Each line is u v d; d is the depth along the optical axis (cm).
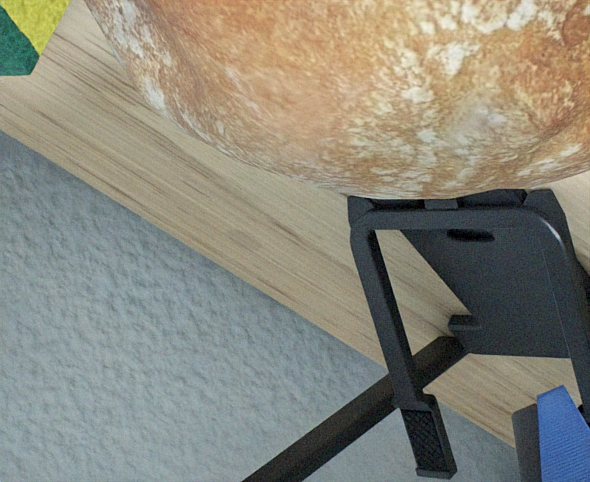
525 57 18.9
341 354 42.9
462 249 33.9
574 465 9.3
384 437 42.9
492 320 36.1
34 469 38.2
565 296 31.7
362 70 19.0
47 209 39.9
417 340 39.2
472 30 18.5
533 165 20.8
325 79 19.2
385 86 19.1
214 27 19.3
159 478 39.6
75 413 39.0
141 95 23.0
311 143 20.3
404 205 33.2
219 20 19.2
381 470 42.7
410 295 37.3
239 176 35.5
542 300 34.5
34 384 38.7
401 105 19.3
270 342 42.0
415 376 35.3
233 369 41.3
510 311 35.4
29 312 39.1
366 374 43.1
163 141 35.4
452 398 41.3
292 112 19.8
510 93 19.1
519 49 18.9
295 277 38.7
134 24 22.1
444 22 18.4
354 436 34.7
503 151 20.1
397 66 18.8
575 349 32.1
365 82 19.1
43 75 34.9
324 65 19.0
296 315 42.6
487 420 41.6
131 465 39.4
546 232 31.3
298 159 20.8
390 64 18.8
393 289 37.4
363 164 20.6
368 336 40.0
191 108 21.7
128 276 40.5
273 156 21.0
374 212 33.5
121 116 35.2
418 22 18.4
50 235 39.8
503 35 18.7
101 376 39.6
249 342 41.7
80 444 38.9
